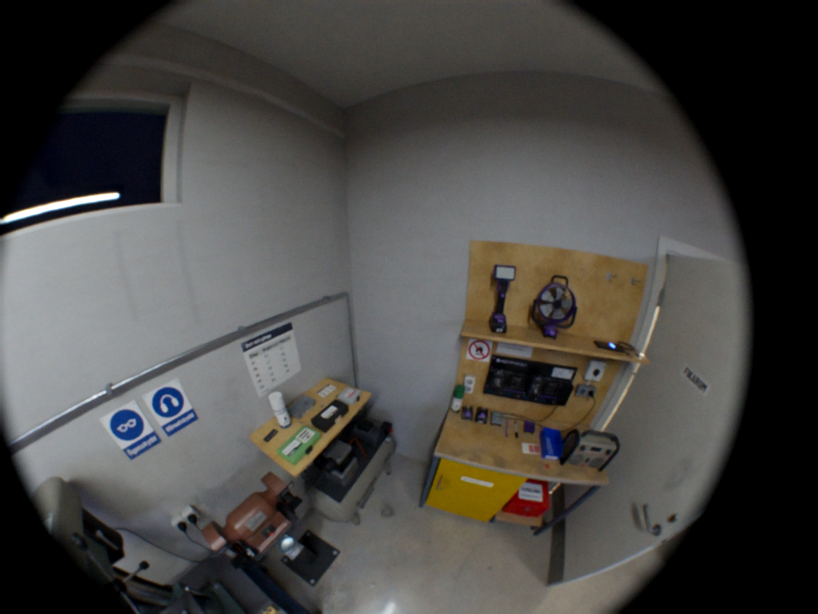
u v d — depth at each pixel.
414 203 1.044
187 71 0.234
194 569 0.370
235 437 0.762
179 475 0.502
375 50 0.476
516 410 1.098
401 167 0.994
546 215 0.722
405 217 1.099
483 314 1.051
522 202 0.763
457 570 0.736
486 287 0.997
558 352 0.874
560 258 0.745
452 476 0.997
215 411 0.681
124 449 0.334
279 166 0.760
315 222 1.044
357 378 1.694
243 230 0.704
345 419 0.960
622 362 0.663
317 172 0.968
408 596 0.616
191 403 0.590
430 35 0.358
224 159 0.539
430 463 1.669
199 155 0.453
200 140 0.431
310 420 0.952
